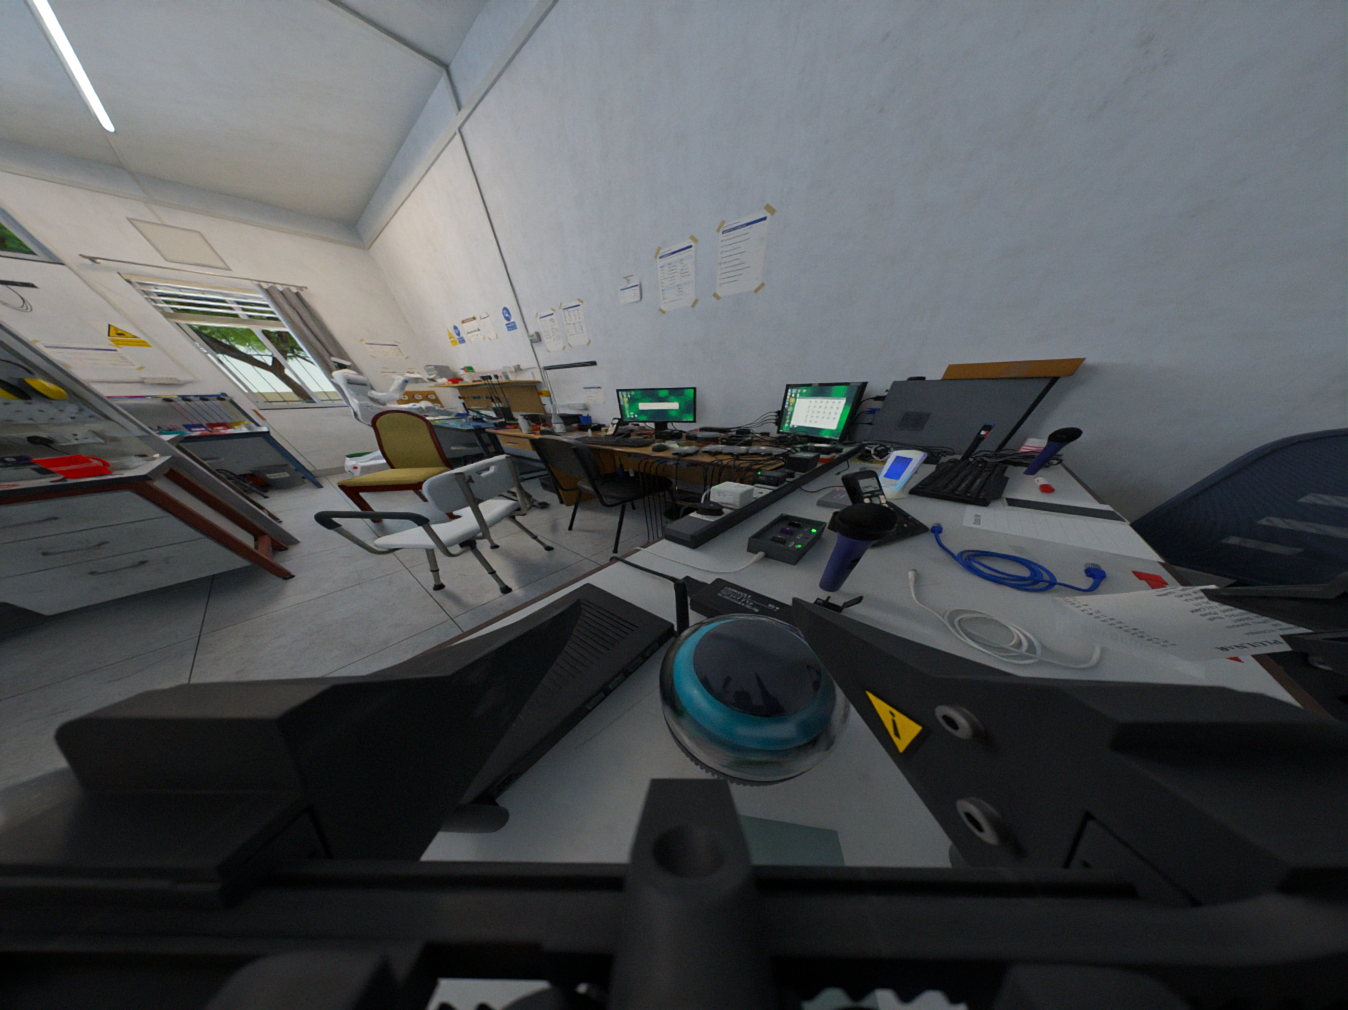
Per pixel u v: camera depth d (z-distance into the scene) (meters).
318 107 1.561
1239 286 0.667
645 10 0.932
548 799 0.184
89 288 2.031
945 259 0.880
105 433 1.190
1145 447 0.872
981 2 0.648
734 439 1.279
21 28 1.205
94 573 1.010
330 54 1.320
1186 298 0.709
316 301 2.701
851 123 0.835
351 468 2.481
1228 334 0.706
